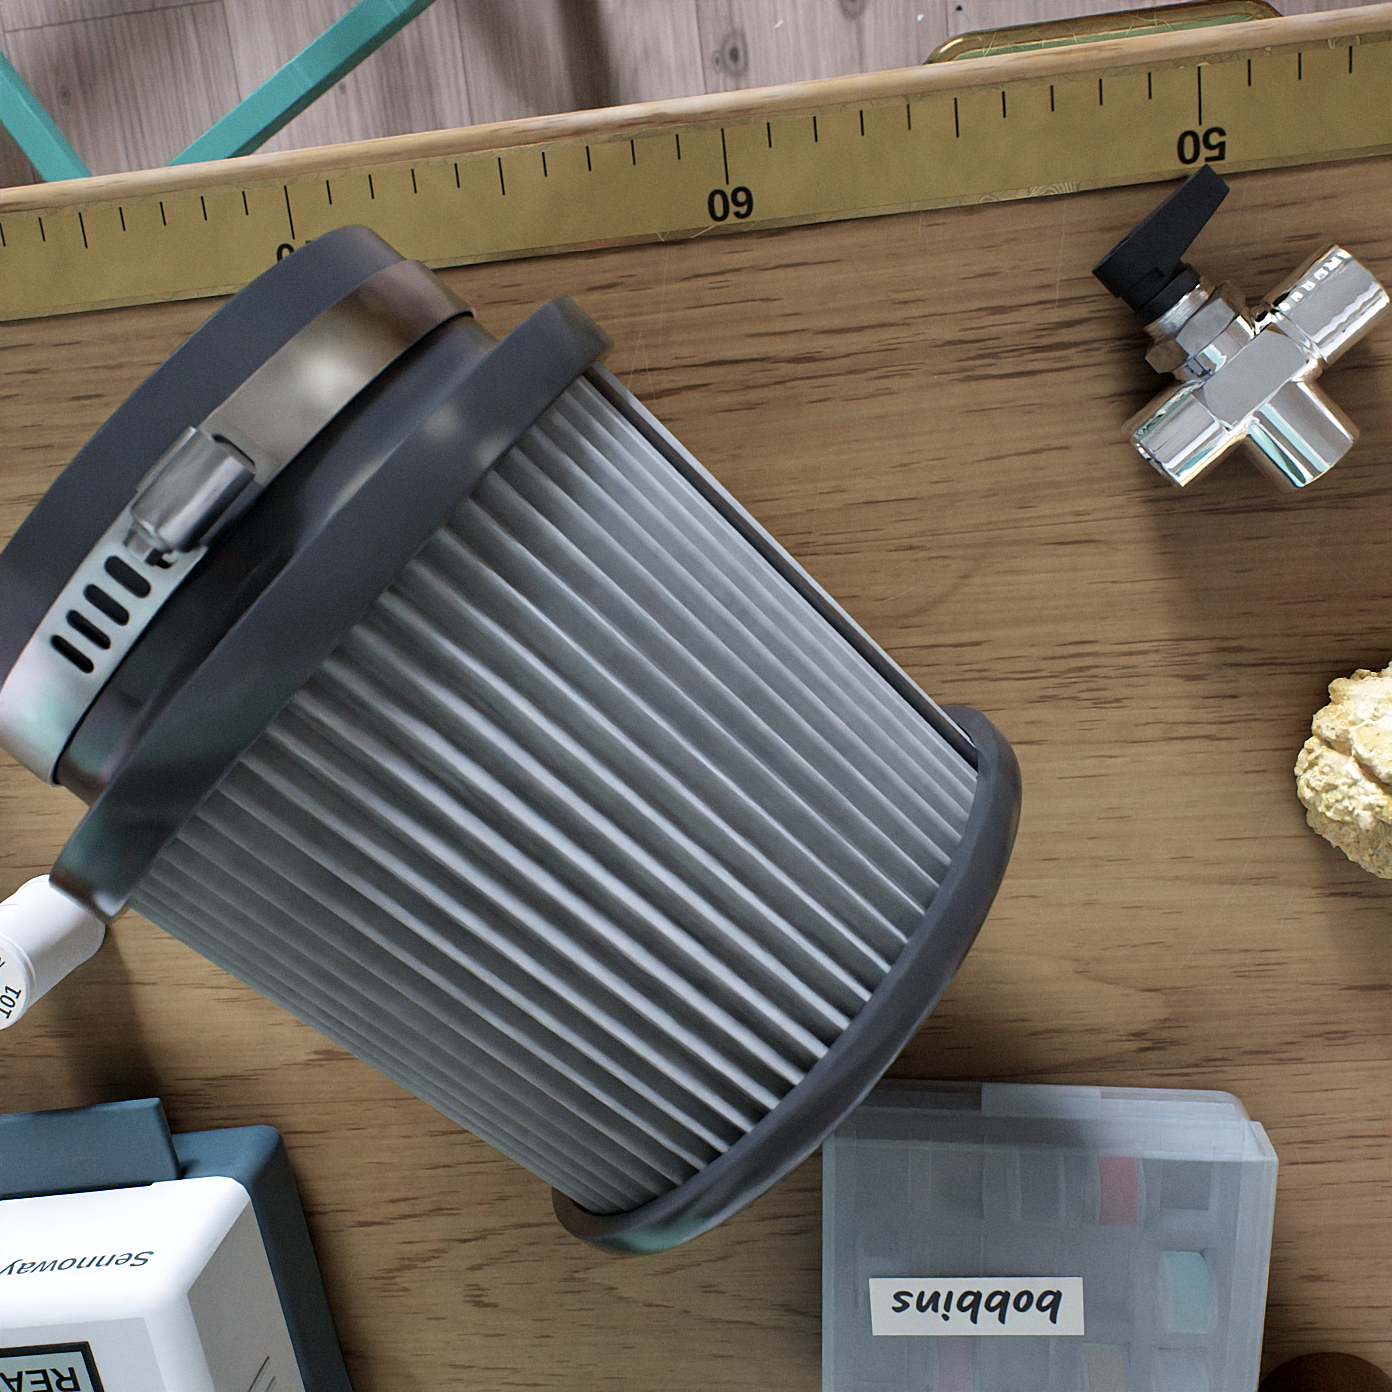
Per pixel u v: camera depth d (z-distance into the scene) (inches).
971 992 14.26
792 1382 15.65
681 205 12.65
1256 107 11.94
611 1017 9.16
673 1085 9.45
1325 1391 14.32
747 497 13.27
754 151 12.47
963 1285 13.66
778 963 9.26
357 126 47.09
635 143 12.56
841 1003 9.44
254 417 8.62
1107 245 12.38
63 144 43.53
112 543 8.44
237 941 9.51
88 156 48.32
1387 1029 13.88
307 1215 15.80
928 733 10.37
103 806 8.59
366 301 9.29
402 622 8.53
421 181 12.85
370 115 46.96
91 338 13.59
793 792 9.49
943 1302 13.74
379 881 8.91
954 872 9.57
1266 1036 14.03
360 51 41.55
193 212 13.14
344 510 8.21
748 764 9.20
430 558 8.72
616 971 9.11
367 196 12.93
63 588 8.67
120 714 8.99
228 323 8.76
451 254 12.98
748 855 9.09
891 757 9.96
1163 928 13.87
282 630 8.15
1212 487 12.79
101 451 8.49
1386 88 11.80
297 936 9.22
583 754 8.83
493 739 8.63
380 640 8.48
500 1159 15.35
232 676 8.18
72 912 14.66
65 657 8.80
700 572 9.60
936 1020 14.38
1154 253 11.71
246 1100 15.52
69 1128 14.46
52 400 13.78
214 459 8.13
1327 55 11.79
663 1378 15.82
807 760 9.60
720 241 12.73
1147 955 13.96
